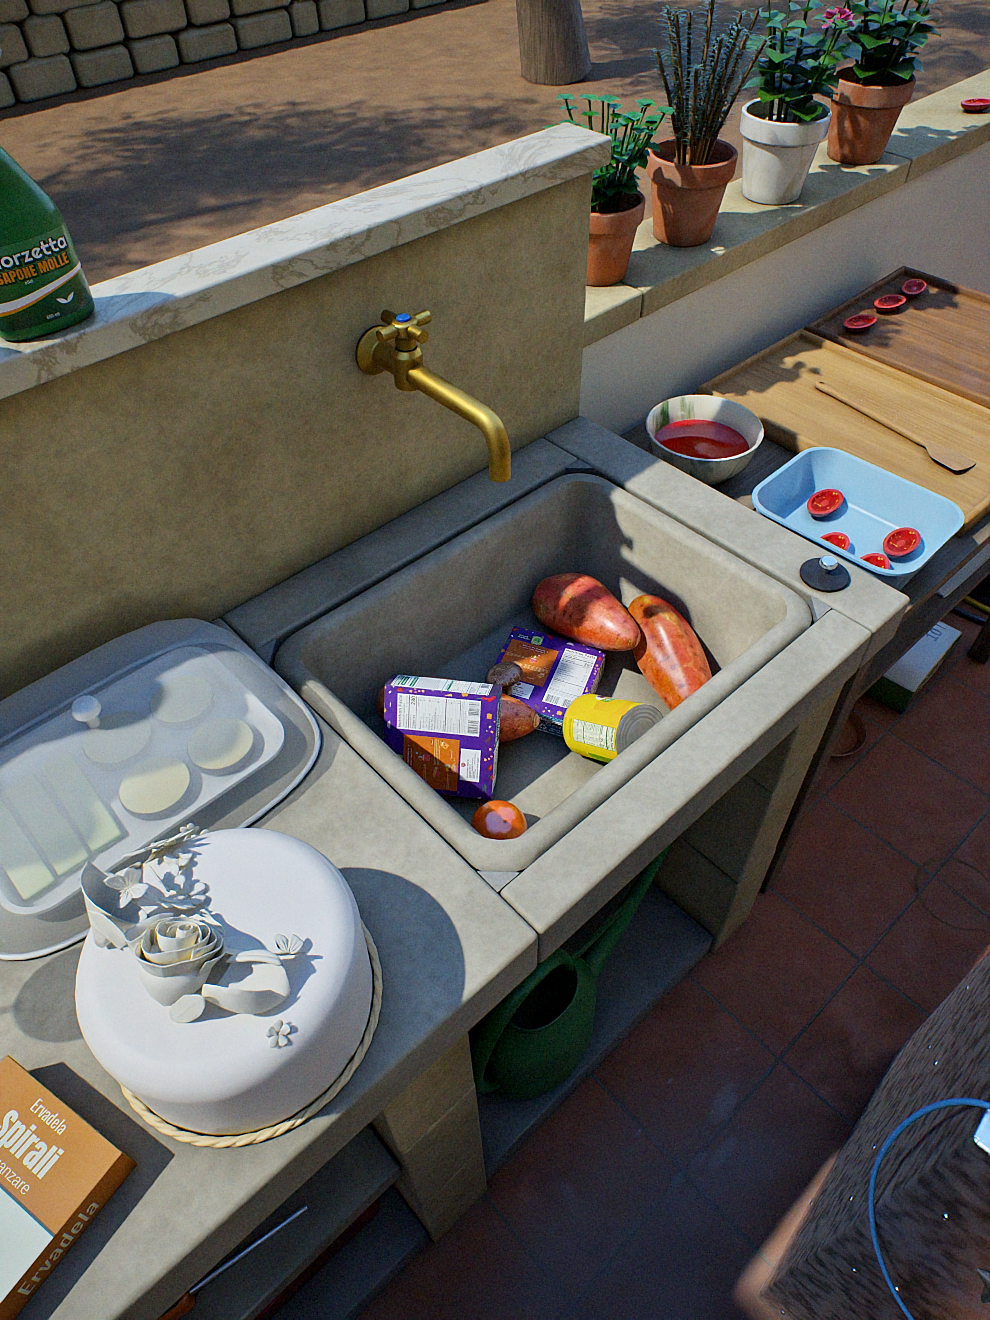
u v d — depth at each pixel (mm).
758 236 1450
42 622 875
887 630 1030
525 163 957
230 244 832
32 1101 643
